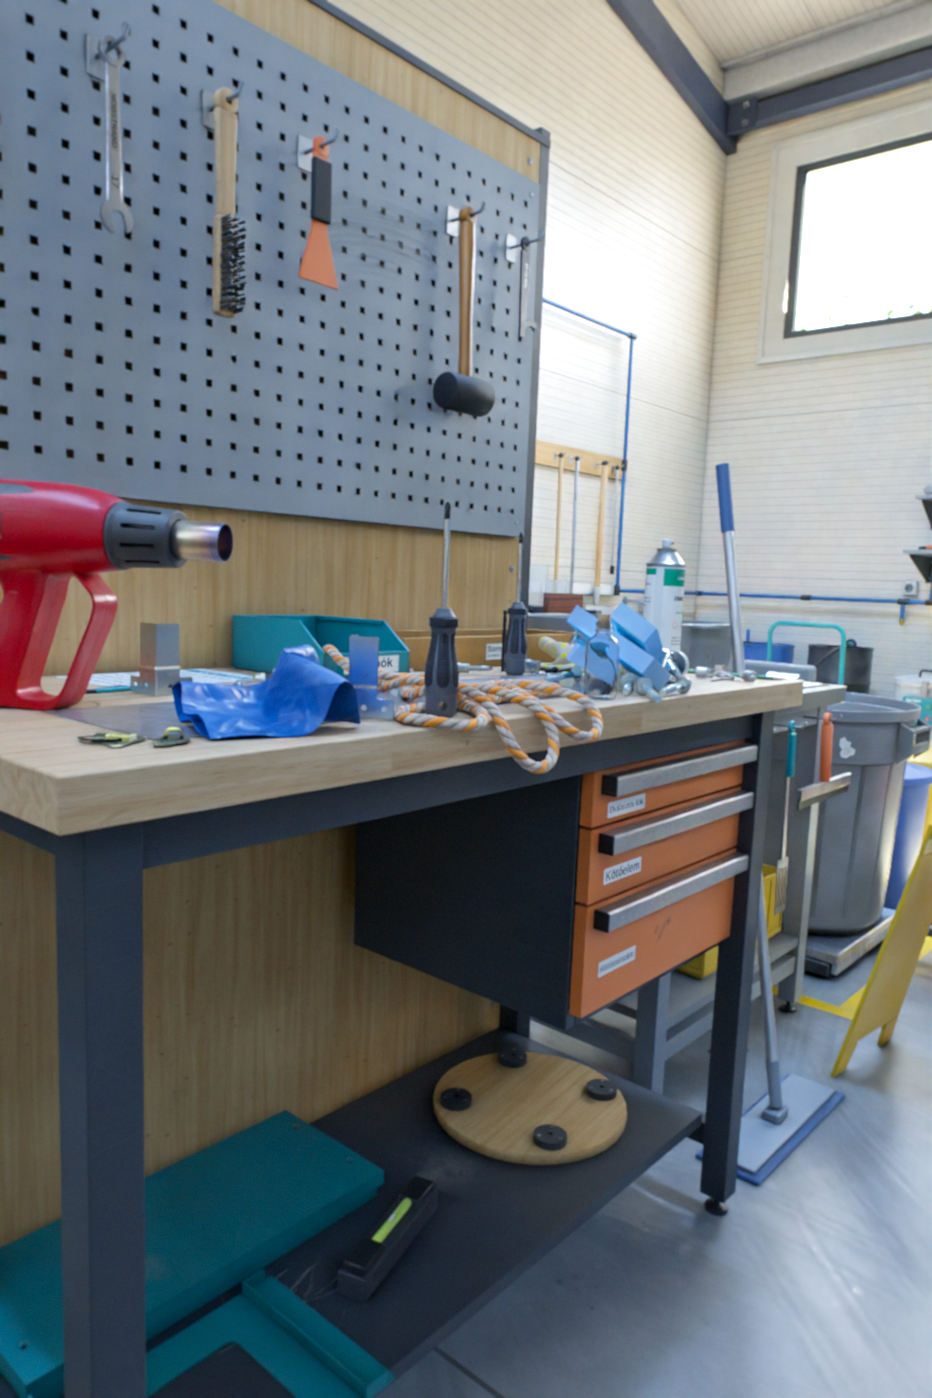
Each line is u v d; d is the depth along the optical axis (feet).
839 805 8.579
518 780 3.433
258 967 4.762
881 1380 4.175
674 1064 6.889
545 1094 5.246
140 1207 2.380
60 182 3.552
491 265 5.360
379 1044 5.494
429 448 5.159
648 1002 6.015
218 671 4.204
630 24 16.740
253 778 2.367
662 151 18.135
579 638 4.240
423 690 3.288
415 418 5.055
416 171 4.861
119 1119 2.306
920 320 17.706
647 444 18.925
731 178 19.887
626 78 17.012
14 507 2.717
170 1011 4.403
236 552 4.385
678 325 19.282
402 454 5.015
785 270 19.265
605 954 4.103
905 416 17.995
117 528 2.723
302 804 2.688
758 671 8.400
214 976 4.567
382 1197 4.410
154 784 2.162
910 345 17.820
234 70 4.032
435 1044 5.875
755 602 20.213
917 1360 4.293
